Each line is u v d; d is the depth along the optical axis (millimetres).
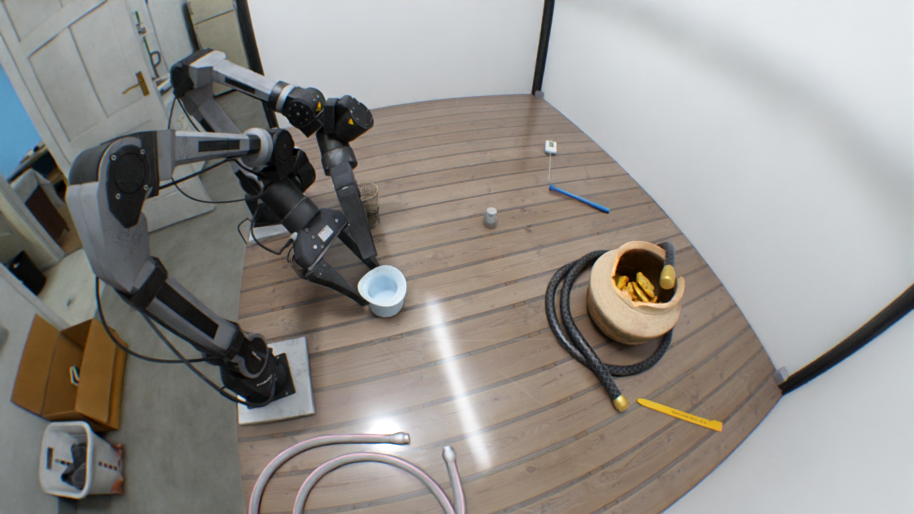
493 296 601
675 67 580
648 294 506
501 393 485
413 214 737
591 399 472
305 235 465
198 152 256
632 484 375
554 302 593
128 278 183
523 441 434
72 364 885
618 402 444
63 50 600
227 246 1618
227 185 1997
